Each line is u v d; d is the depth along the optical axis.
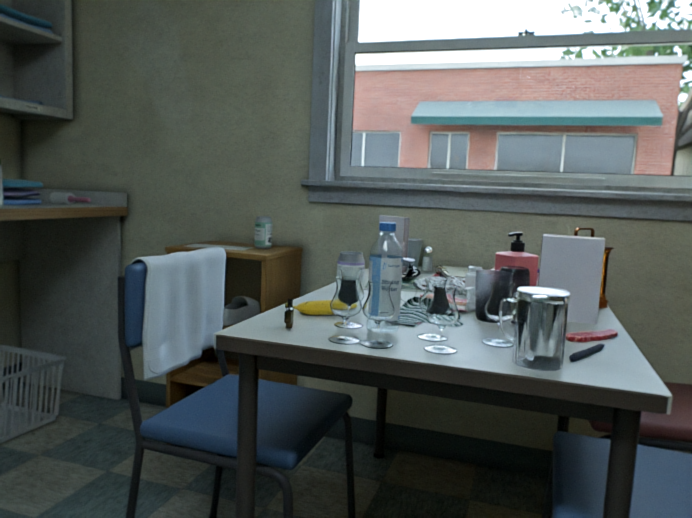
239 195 2.344
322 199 2.217
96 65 2.500
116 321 2.570
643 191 1.931
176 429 1.239
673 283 1.875
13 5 2.565
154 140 2.445
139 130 2.464
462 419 2.143
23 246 2.686
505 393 0.909
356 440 2.283
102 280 2.572
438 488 1.951
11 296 2.690
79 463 2.012
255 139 2.296
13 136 2.633
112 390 2.616
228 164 2.345
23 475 1.915
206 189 2.389
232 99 2.310
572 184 2.000
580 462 1.164
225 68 2.306
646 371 0.906
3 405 2.461
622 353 1.008
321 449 2.205
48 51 2.530
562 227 1.966
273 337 1.011
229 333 1.025
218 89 2.326
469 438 2.139
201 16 2.317
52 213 2.117
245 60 2.275
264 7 2.228
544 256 1.255
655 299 1.897
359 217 2.191
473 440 2.135
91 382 2.650
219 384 1.526
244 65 2.279
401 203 2.120
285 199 2.281
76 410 2.472
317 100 2.180
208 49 2.322
